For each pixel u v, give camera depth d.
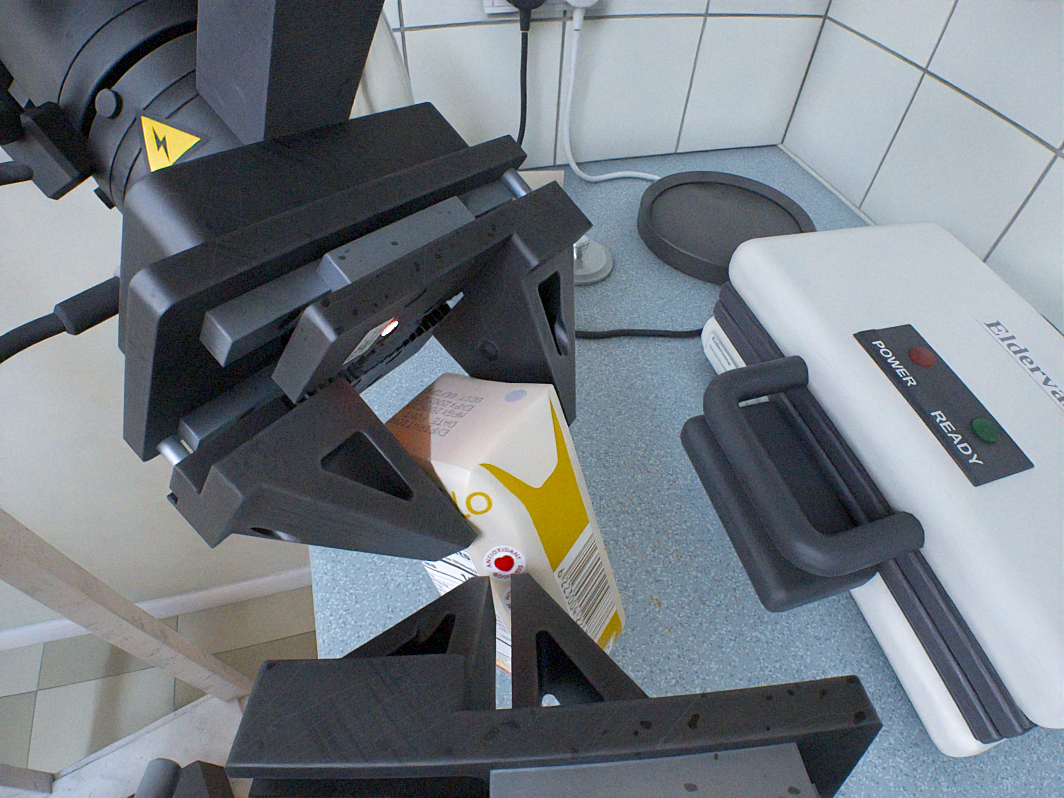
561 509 0.137
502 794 0.066
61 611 0.553
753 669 0.288
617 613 0.170
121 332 0.119
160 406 0.105
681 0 0.510
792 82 0.609
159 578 1.049
